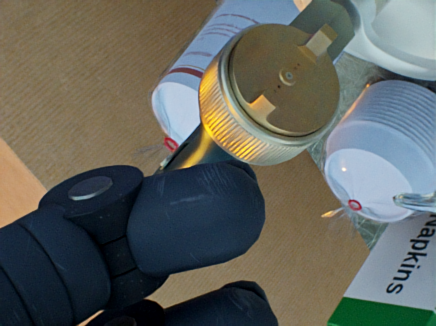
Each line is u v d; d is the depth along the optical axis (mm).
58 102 855
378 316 470
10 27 825
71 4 879
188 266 122
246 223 119
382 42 231
